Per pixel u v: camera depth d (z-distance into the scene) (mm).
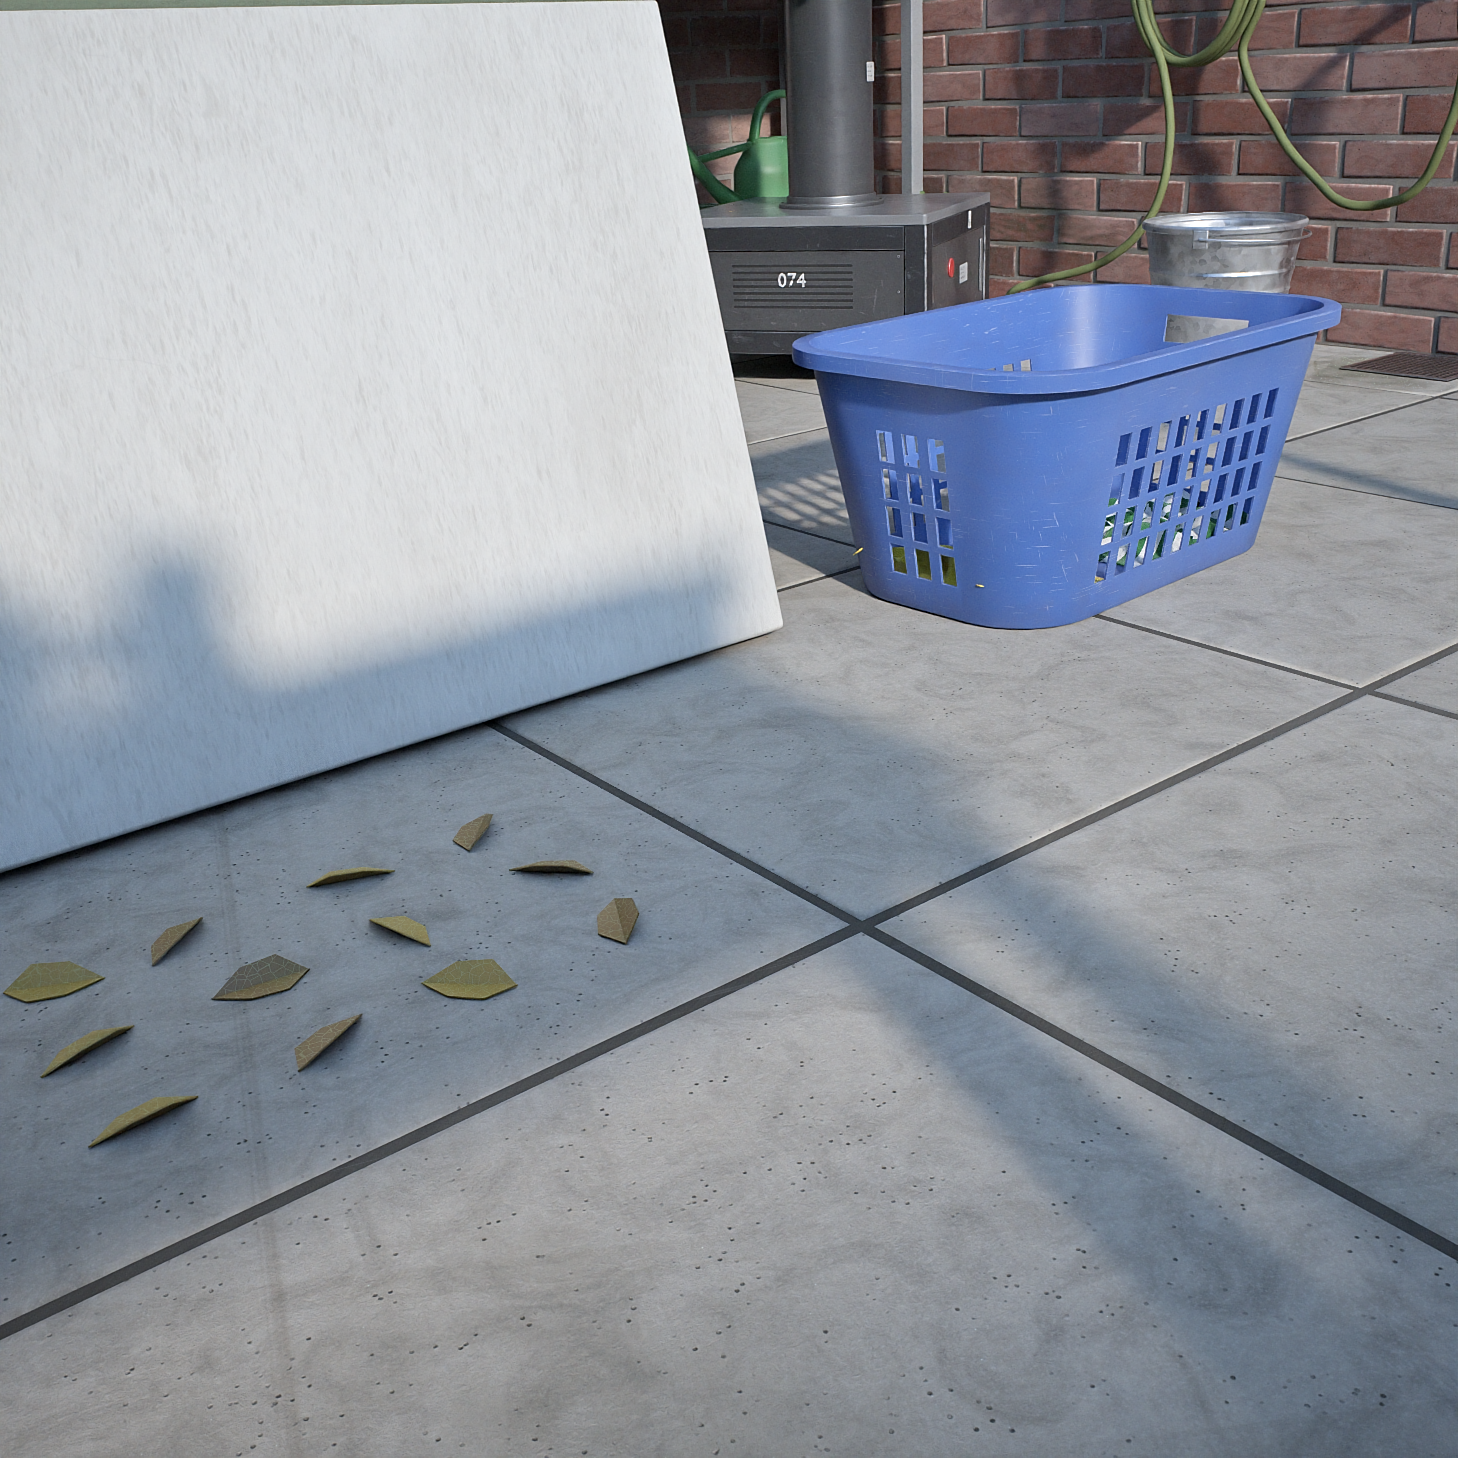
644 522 1466
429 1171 828
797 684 1460
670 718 1396
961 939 1021
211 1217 801
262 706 1257
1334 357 2861
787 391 2817
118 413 1184
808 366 1576
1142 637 1536
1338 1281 722
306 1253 774
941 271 2769
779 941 1029
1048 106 3334
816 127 2795
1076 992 956
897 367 1485
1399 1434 641
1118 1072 881
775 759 1301
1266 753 1269
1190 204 3128
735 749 1324
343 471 1290
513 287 1377
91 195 1167
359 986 1002
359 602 1302
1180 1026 917
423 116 1322
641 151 1450
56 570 1162
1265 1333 695
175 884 1146
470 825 1208
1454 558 1716
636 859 1148
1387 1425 645
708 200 3897
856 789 1239
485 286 1361
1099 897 1064
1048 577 1530
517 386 1383
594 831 1194
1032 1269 739
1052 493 1478
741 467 1530
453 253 1342
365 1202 808
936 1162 814
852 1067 896
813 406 2677
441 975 998
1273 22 2884
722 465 1517
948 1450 644
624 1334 713
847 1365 689
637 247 1451
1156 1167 802
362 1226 790
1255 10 2849
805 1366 690
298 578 1271
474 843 1173
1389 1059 877
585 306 1421
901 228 2656
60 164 1154
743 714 1397
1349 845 1115
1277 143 2943
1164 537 1747
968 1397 669
